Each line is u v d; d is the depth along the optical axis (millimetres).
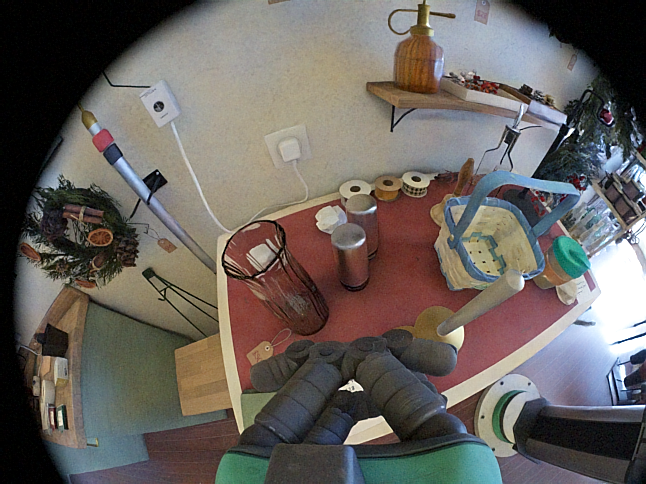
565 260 252
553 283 305
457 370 311
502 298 85
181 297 612
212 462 838
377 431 286
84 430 192
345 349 93
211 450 867
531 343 314
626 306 982
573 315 323
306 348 99
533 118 227
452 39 160
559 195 323
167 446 850
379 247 401
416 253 392
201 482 779
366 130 349
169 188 286
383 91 222
